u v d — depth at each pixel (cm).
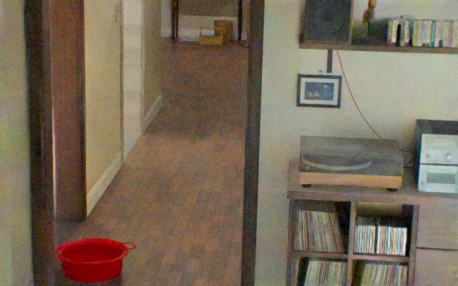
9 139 451.4
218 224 611.2
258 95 466.8
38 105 476.1
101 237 583.6
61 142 598.4
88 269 514.3
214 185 689.3
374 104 465.7
